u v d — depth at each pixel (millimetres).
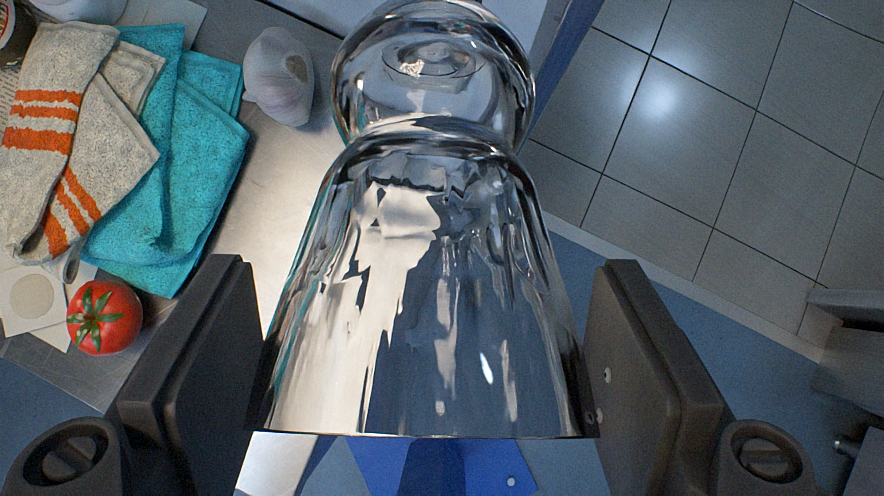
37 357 450
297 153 454
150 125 420
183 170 430
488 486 1318
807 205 1348
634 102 1361
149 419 71
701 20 1366
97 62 411
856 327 1313
